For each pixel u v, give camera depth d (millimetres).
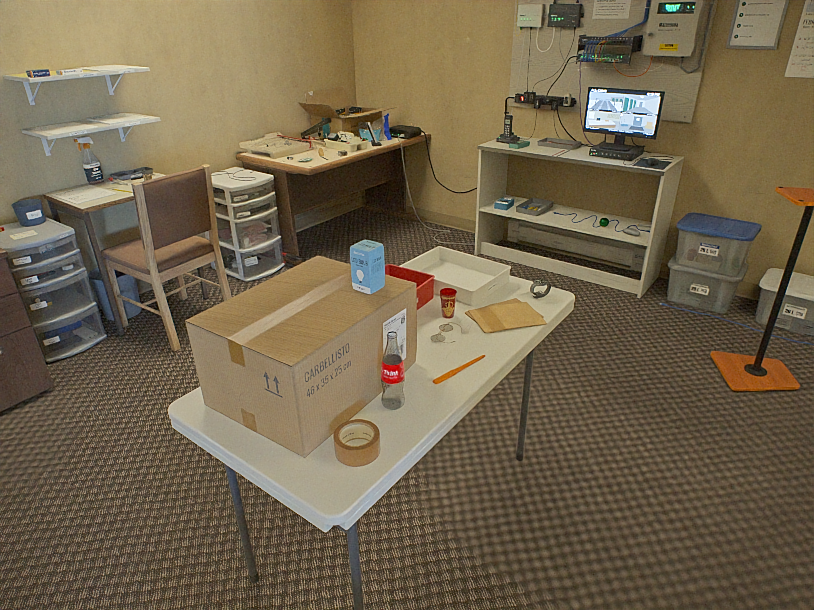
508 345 1662
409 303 1469
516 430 2431
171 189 2763
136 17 3186
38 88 2901
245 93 3885
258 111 4010
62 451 2359
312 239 4467
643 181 3596
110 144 3263
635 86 3393
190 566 1863
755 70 3023
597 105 3376
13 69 2794
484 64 3944
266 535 1967
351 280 1490
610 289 3610
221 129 3813
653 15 3117
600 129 3420
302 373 1173
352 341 1297
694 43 3052
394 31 4282
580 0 3395
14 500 2126
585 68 3528
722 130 3223
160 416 2552
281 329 1271
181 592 1780
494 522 2002
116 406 2621
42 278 2843
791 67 2922
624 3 3258
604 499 2087
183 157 3648
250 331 1263
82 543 1950
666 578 1797
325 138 4206
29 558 1900
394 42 4319
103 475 2233
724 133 3223
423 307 1879
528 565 1847
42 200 3059
